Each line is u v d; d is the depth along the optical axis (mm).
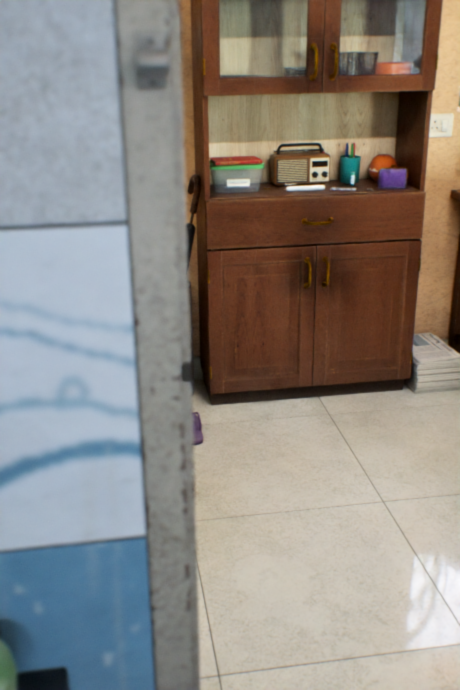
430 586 2016
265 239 2747
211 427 2840
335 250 2805
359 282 2868
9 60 561
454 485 2462
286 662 1778
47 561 722
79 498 703
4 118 575
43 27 557
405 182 2815
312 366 2965
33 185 596
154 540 737
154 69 565
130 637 770
